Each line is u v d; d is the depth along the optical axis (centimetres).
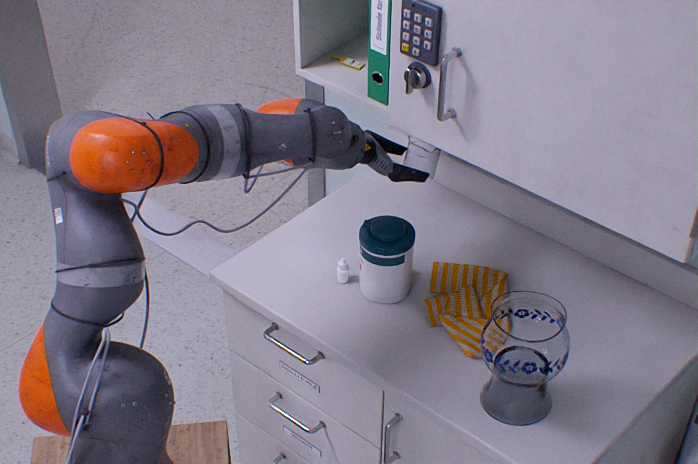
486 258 238.3
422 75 195.1
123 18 493.1
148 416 182.6
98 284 176.2
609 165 179.4
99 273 175.8
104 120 172.0
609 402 207.5
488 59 184.6
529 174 192.5
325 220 247.9
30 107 394.2
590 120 177.1
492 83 186.9
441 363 214.8
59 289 179.1
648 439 222.9
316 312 225.5
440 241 242.6
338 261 237.4
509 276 233.9
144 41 478.2
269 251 239.8
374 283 223.8
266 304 227.2
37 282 361.8
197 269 366.6
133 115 435.4
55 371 179.4
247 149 188.0
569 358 216.0
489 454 200.5
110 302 177.7
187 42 477.9
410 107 203.7
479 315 222.4
